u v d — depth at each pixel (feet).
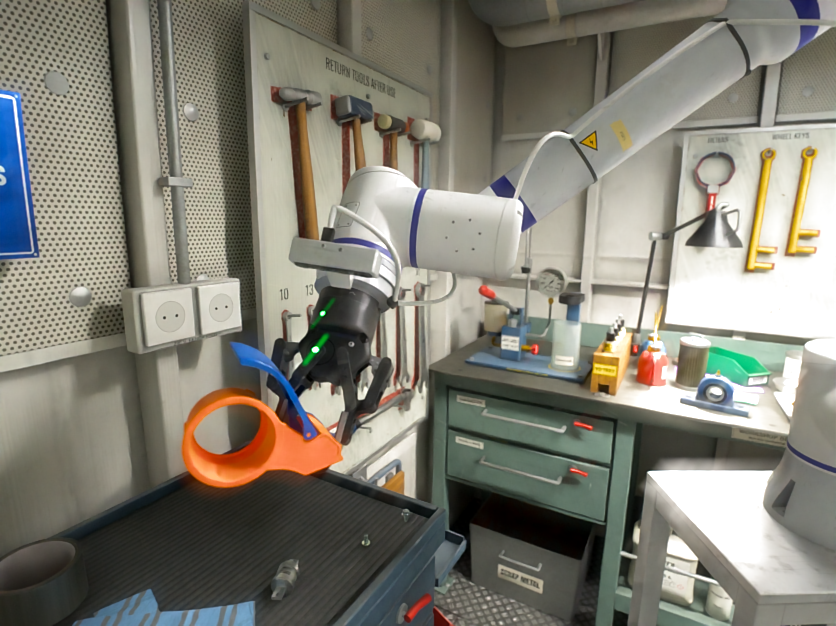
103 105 2.294
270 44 2.852
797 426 2.377
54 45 2.084
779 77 4.888
